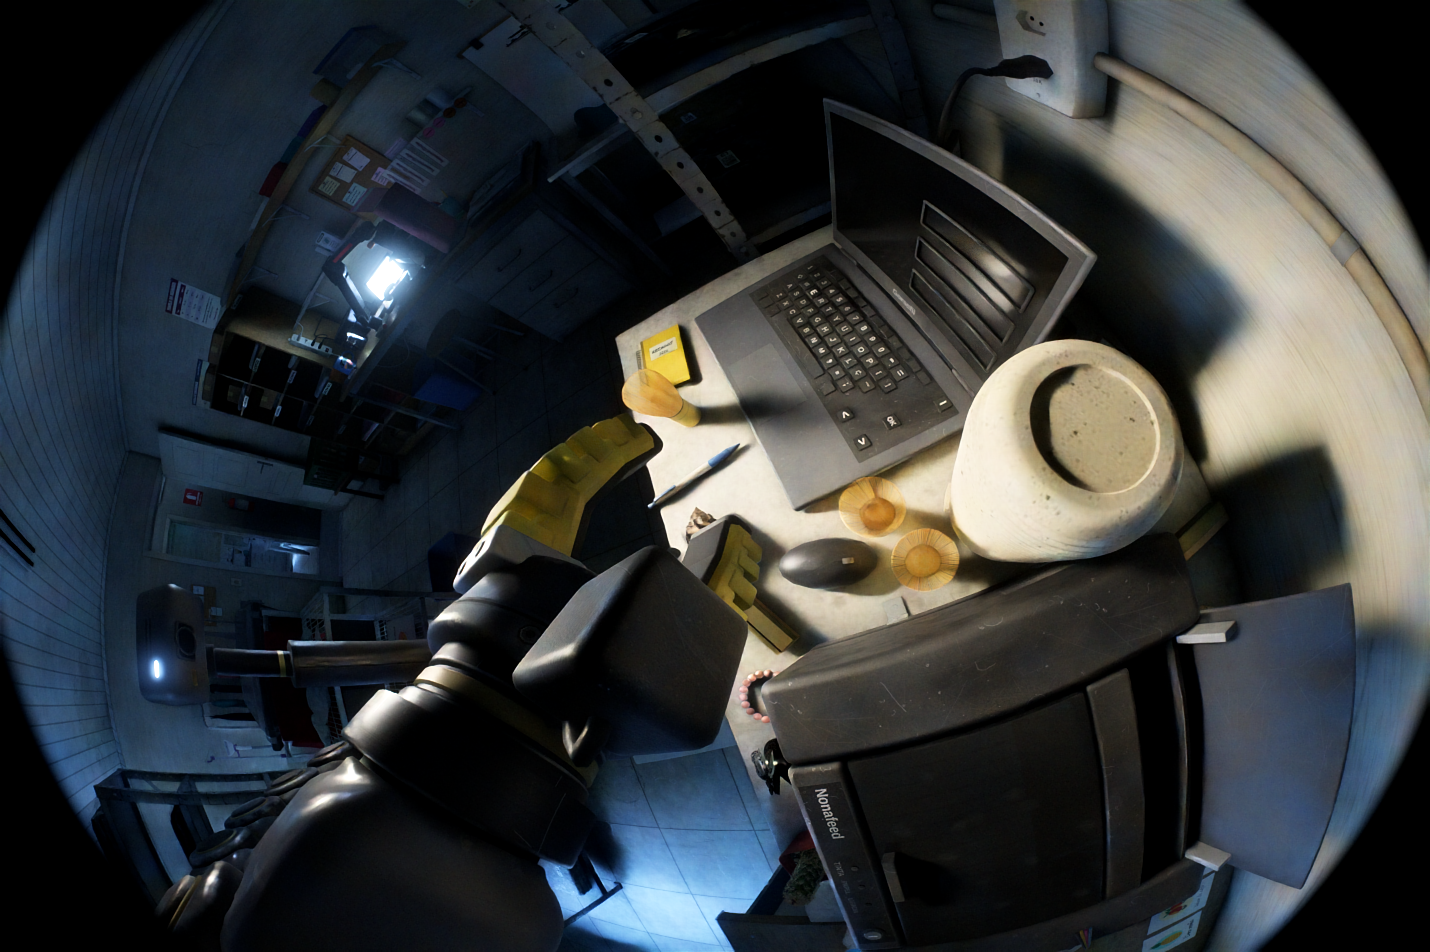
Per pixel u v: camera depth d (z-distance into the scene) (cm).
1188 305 18.8
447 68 71.7
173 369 102.7
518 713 5.2
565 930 116.0
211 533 377.7
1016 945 9.7
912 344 41.0
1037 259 19.8
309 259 119.3
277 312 123.5
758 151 47.9
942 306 34.2
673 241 175.3
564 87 100.7
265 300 115.9
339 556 310.4
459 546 140.3
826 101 27.3
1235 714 9.1
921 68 27.5
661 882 107.2
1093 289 31.8
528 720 5.2
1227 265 12.1
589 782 5.7
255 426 189.7
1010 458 15.3
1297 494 11.8
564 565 7.5
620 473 12.1
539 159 124.6
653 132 34.3
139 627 8.2
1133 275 24.0
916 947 13.5
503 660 5.8
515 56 78.4
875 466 40.4
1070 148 20.0
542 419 184.0
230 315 98.6
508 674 5.6
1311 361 7.6
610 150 102.1
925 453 39.9
